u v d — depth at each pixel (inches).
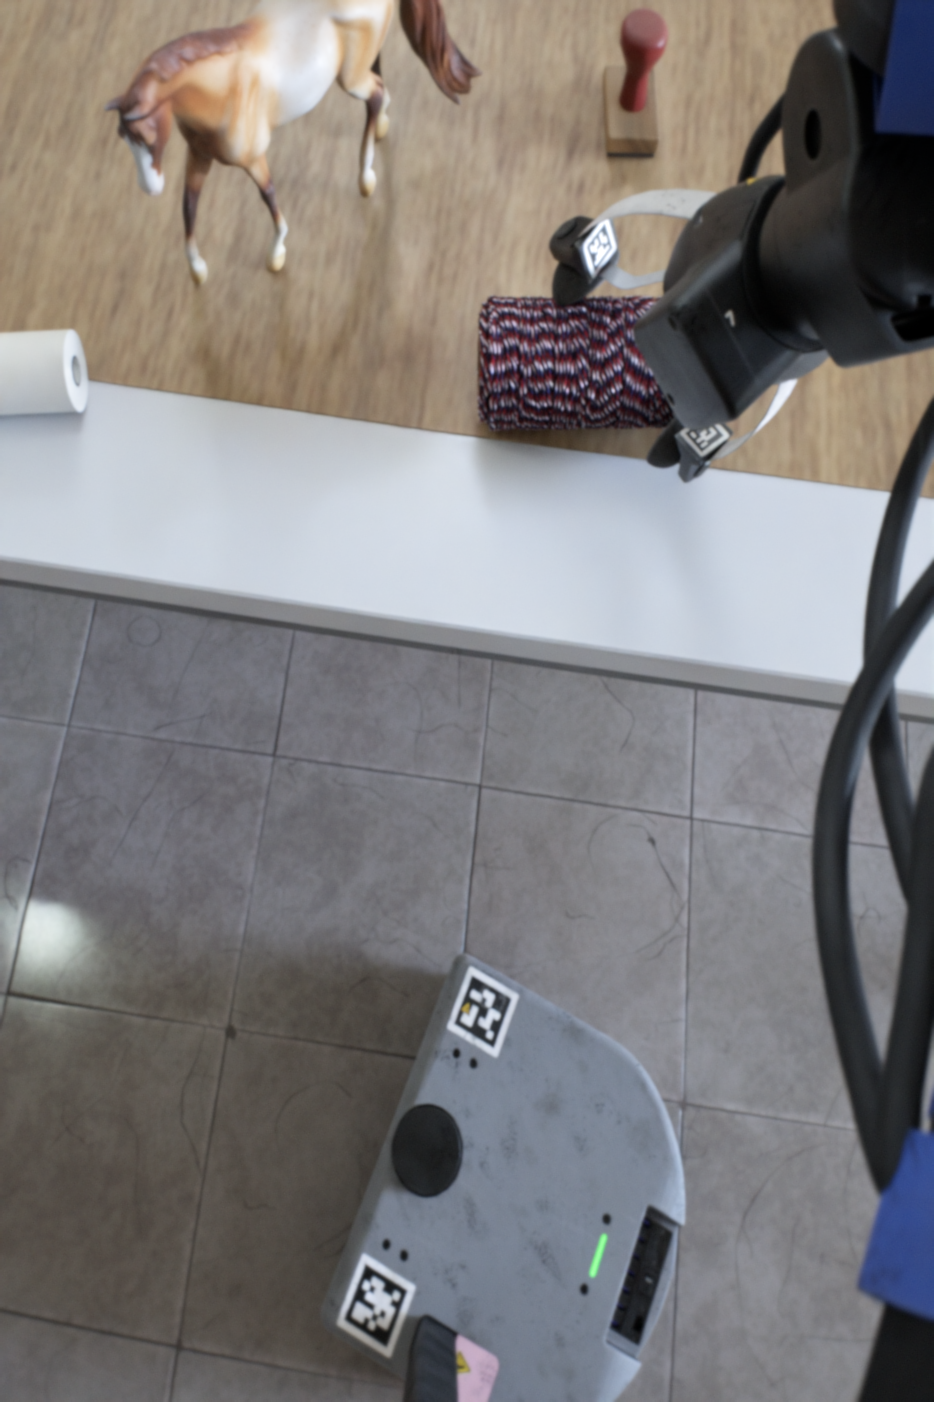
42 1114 46.52
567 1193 39.65
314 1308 44.20
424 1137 39.67
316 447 22.68
